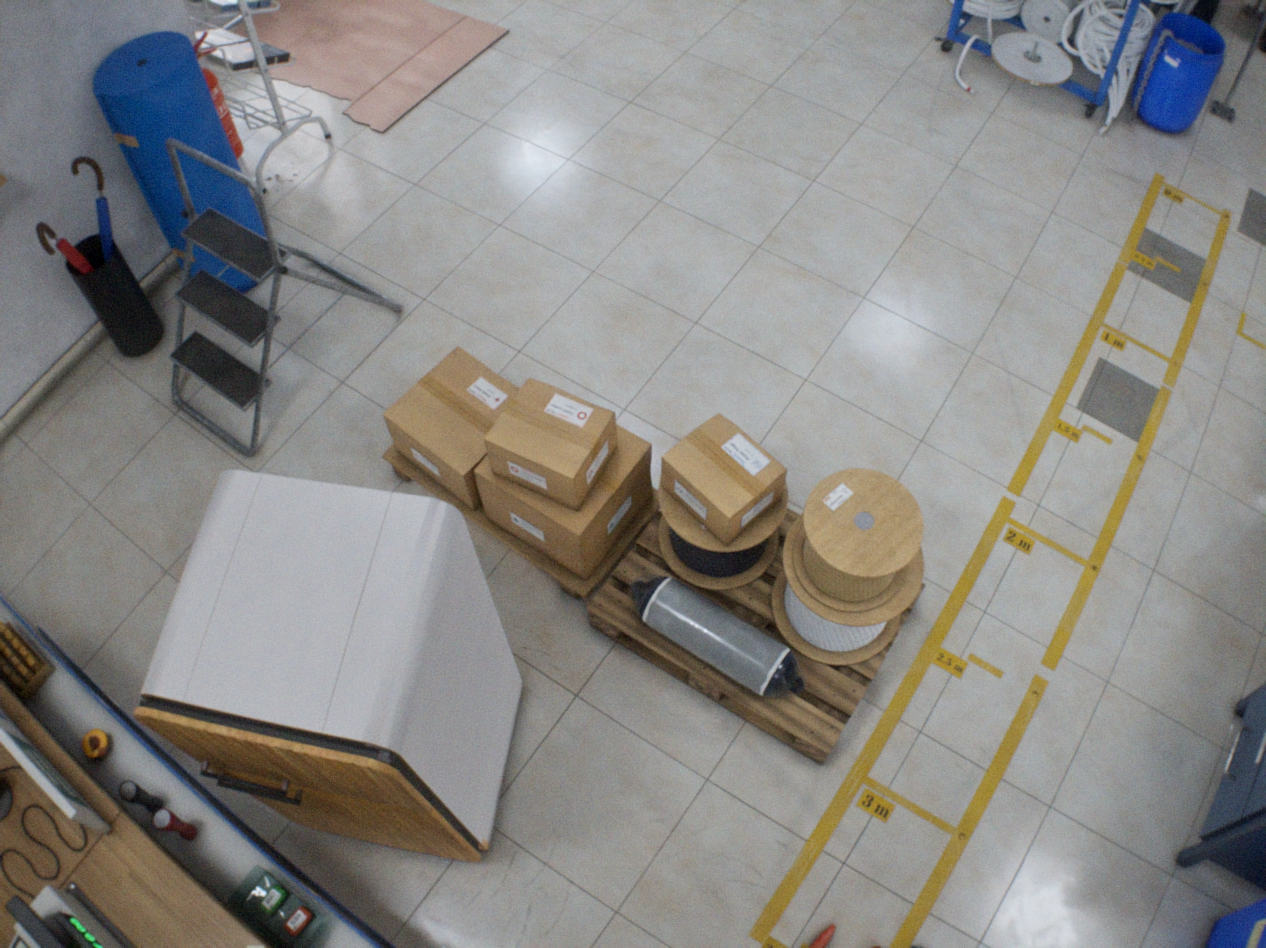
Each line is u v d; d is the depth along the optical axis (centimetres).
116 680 290.1
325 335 358.5
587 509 277.0
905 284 367.1
